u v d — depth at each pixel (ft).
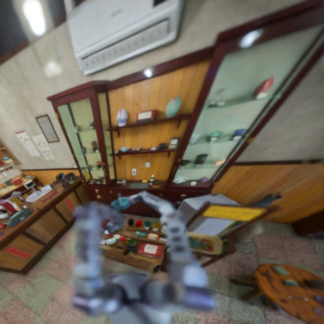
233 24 2.544
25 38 3.697
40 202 5.762
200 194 5.167
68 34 3.368
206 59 2.898
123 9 2.551
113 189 6.757
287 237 5.488
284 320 3.745
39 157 7.946
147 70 3.323
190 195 5.387
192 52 2.873
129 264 5.386
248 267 4.929
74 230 8.412
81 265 1.453
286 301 3.088
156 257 3.581
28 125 6.213
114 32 2.818
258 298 4.211
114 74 3.713
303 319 2.828
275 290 3.276
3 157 8.446
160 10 2.432
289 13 1.905
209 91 2.840
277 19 1.968
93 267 1.375
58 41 3.535
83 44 3.117
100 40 2.977
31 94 4.953
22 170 9.868
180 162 4.402
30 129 6.374
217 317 4.061
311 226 5.074
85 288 1.356
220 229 4.789
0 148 7.866
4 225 5.334
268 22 2.008
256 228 2.396
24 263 6.219
